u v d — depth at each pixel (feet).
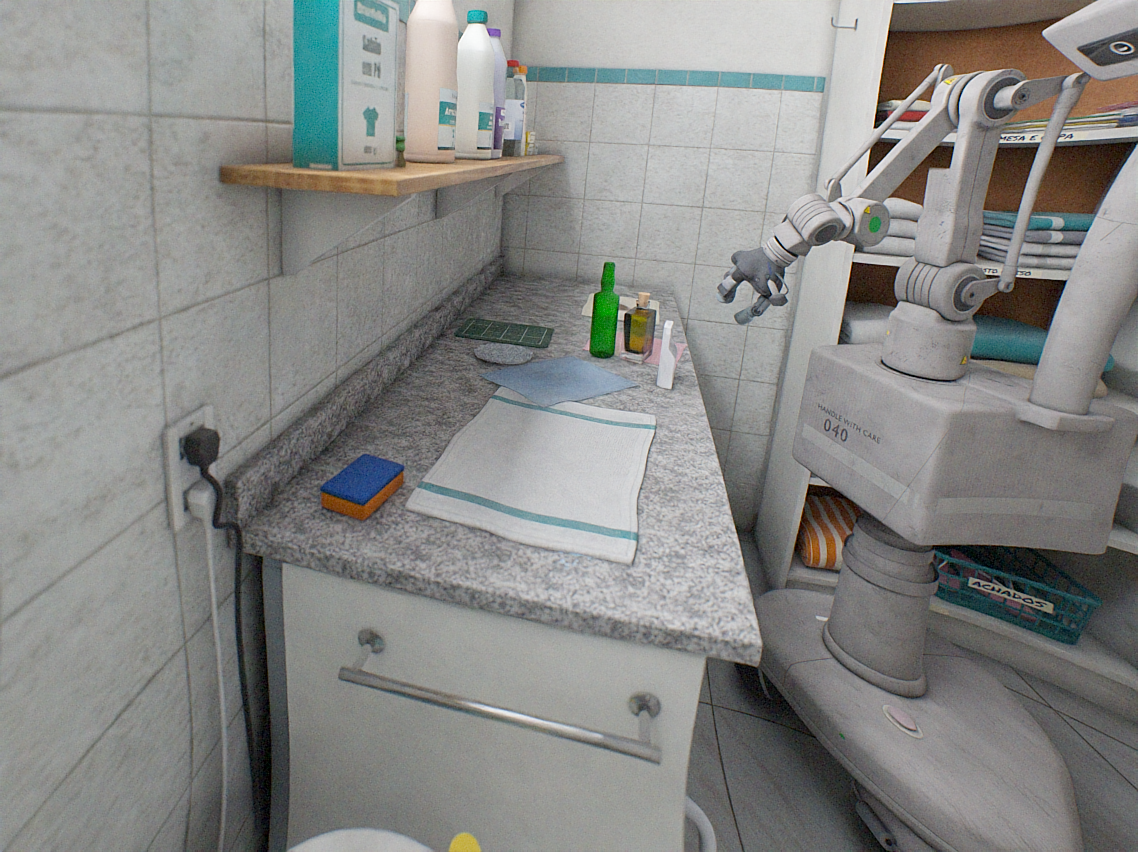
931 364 3.942
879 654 4.432
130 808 2.201
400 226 4.204
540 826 2.506
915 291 4.029
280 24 2.583
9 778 1.749
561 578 2.387
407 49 3.339
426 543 2.556
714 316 7.280
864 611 4.444
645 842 2.384
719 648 2.114
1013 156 6.162
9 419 1.557
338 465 3.116
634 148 7.147
